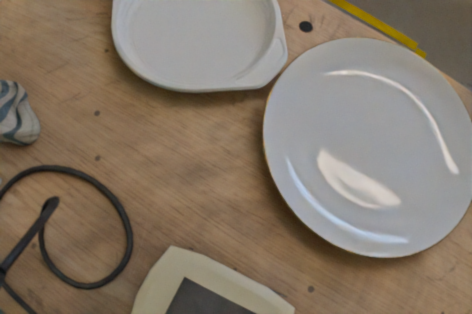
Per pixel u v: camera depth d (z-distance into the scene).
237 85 0.443
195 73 0.474
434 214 0.424
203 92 0.468
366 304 0.403
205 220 0.422
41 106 0.452
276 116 0.443
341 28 0.508
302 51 0.493
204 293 0.354
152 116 0.455
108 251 0.406
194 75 0.473
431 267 0.418
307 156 0.442
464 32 1.638
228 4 0.509
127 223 0.410
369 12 1.627
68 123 0.447
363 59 0.480
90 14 0.495
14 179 0.416
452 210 0.420
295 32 0.502
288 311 0.355
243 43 0.491
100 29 0.488
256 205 0.430
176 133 0.450
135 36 0.486
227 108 0.463
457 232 0.432
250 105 0.466
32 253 0.399
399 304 0.404
